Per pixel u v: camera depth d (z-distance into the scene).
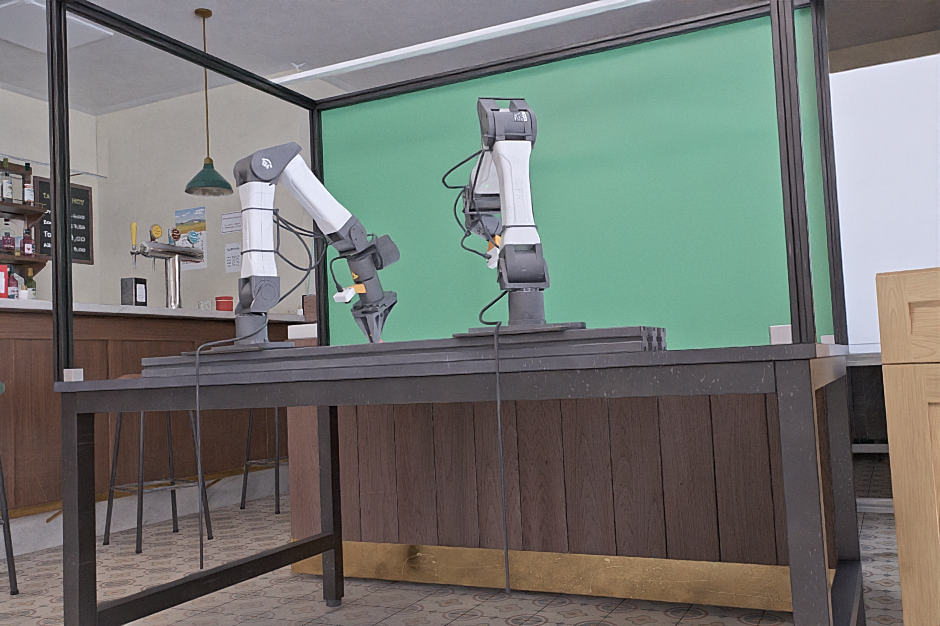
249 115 6.227
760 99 2.200
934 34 5.944
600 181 2.379
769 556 2.353
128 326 4.366
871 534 3.347
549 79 2.458
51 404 3.960
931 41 5.950
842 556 2.026
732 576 2.392
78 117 6.782
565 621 2.388
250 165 1.750
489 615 2.480
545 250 2.444
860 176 2.877
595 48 2.369
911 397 1.799
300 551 2.509
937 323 1.779
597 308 2.370
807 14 2.158
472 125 2.561
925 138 2.797
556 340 1.384
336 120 2.780
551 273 2.433
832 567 2.282
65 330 1.882
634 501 2.523
